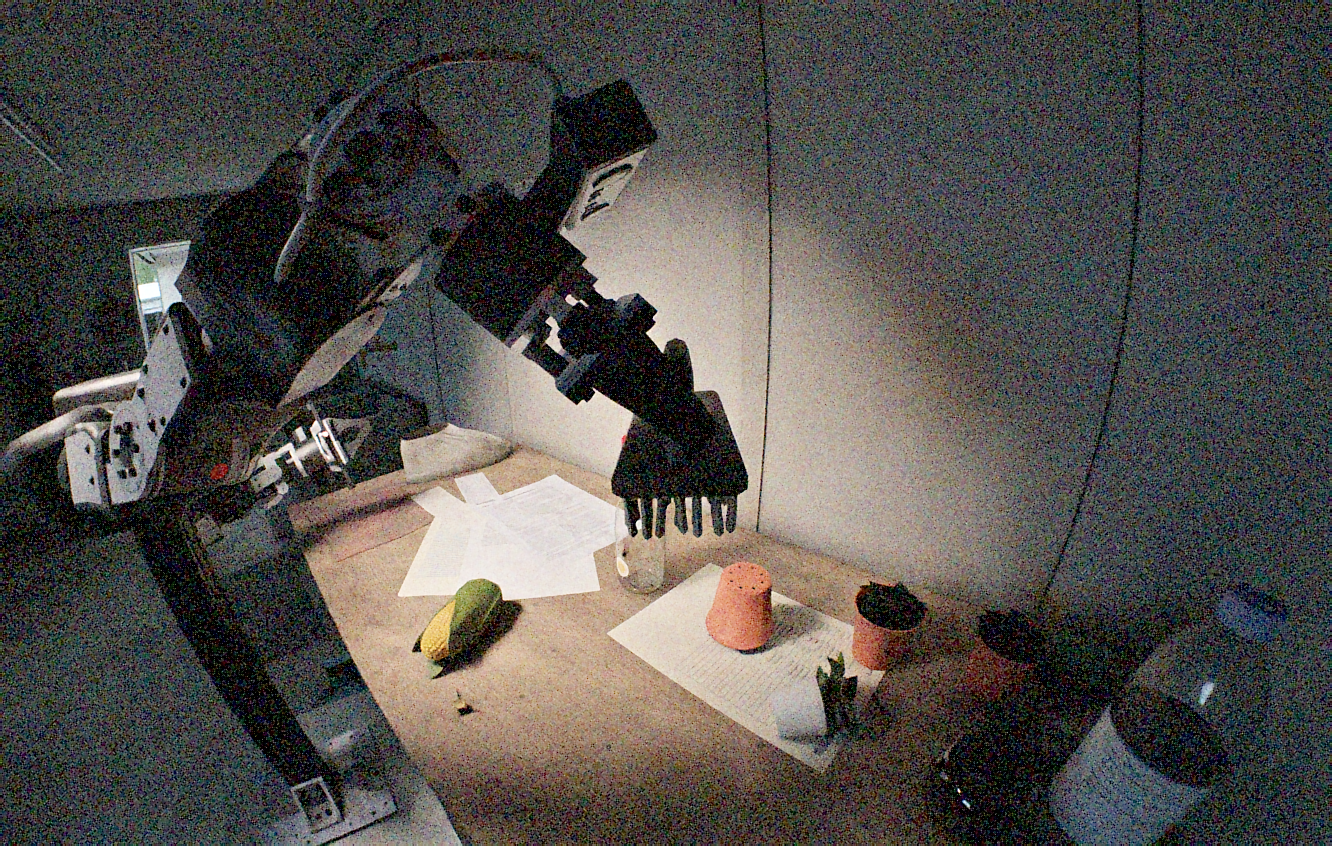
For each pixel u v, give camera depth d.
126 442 0.179
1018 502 0.456
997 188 0.386
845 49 0.441
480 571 0.661
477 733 0.391
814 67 0.476
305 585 1.874
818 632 0.510
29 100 0.836
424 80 1.137
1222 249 0.240
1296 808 0.215
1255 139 0.193
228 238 0.152
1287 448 0.227
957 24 0.344
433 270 0.176
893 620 0.426
